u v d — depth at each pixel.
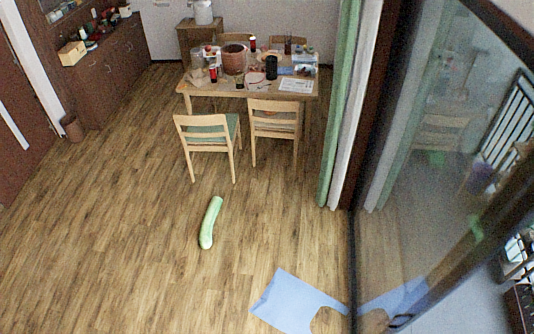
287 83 2.580
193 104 3.562
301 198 2.643
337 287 2.102
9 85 2.376
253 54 2.960
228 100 3.607
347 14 1.417
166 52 4.162
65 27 2.859
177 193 2.671
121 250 2.270
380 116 1.809
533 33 0.372
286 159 2.954
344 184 2.383
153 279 2.120
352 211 2.390
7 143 2.438
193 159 2.953
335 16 3.580
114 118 3.415
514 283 1.874
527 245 1.806
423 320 1.903
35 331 1.751
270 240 2.368
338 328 1.899
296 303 2.012
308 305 2.008
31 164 2.792
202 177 2.799
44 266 2.119
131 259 2.221
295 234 2.404
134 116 3.430
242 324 1.921
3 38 2.192
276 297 2.037
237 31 3.859
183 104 3.566
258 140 3.133
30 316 1.822
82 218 2.460
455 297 1.999
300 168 2.876
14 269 2.069
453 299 1.990
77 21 3.034
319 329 1.898
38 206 2.527
